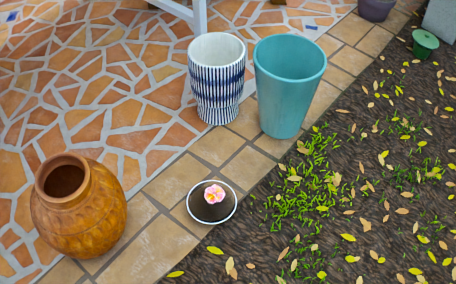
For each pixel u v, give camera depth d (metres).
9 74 1.579
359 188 1.209
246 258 1.087
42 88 1.511
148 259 1.090
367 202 1.178
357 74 1.516
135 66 1.562
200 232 1.138
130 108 1.427
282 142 1.322
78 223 0.880
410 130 1.344
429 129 1.346
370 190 1.203
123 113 1.414
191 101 1.439
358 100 1.431
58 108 1.442
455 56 1.605
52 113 1.427
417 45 1.541
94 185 0.913
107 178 0.960
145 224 1.157
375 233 1.115
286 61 1.259
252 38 1.650
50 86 1.517
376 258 1.063
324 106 1.415
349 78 1.502
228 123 1.374
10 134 1.372
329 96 1.444
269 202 1.170
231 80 1.188
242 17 1.746
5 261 1.075
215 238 1.126
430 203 1.164
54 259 1.087
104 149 1.322
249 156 1.291
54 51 1.650
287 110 1.180
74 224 0.877
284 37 1.193
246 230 1.138
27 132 1.375
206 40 1.249
